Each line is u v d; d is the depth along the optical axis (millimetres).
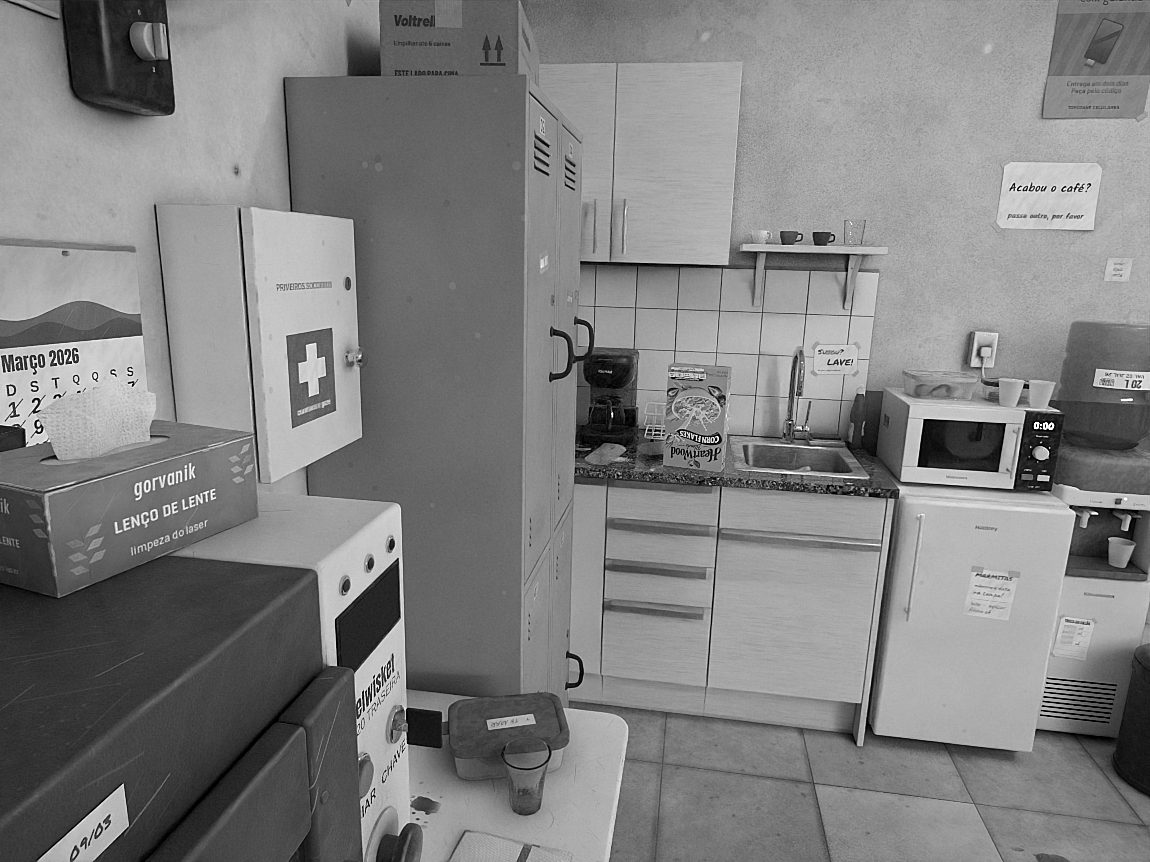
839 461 2513
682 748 2336
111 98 793
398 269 1222
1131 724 2222
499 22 1296
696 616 2327
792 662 2346
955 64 2386
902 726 2341
